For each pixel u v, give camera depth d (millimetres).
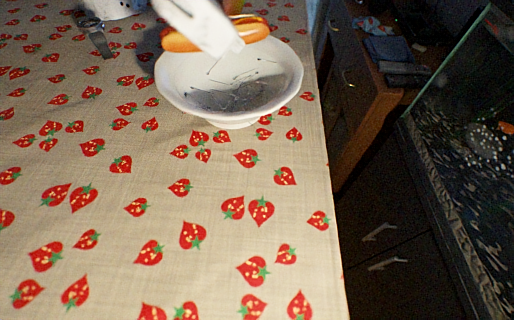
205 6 192
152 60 530
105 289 274
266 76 453
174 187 352
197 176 364
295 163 385
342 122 1242
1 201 330
